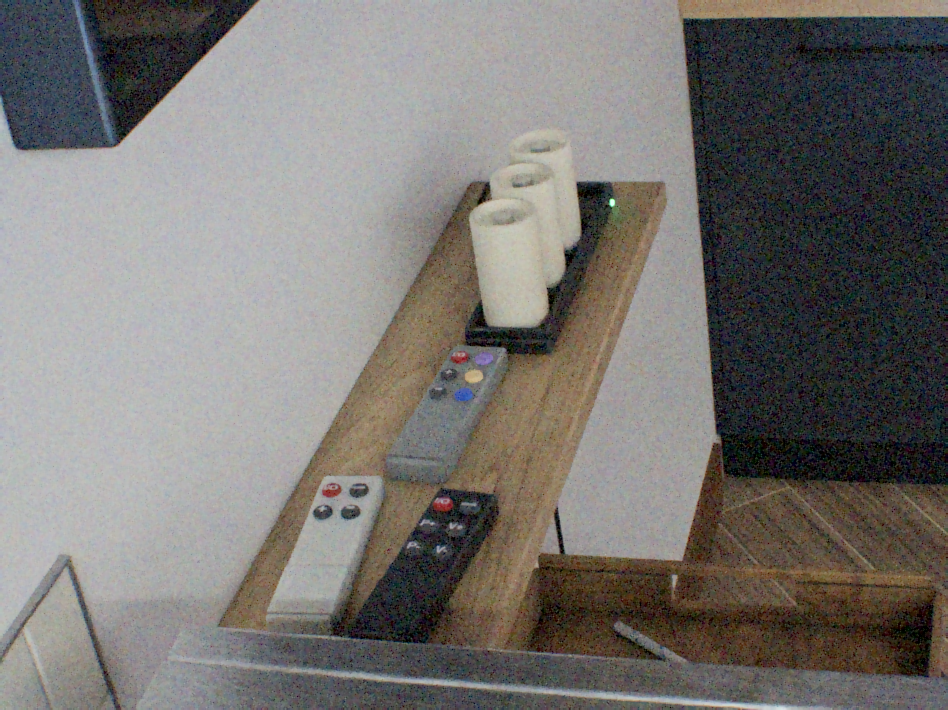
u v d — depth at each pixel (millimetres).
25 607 870
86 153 922
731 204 2737
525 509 1155
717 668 781
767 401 2919
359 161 1317
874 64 2549
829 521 2935
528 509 1155
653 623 1548
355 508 1145
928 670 1389
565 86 1919
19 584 868
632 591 1548
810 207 2704
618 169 2190
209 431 1079
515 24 1719
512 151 1385
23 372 868
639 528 2379
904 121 2585
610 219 1489
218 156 1080
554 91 1873
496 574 1101
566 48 1919
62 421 907
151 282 1000
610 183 1499
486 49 1626
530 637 1545
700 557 2806
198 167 1054
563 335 1337
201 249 1061
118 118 833
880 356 2815
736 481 3067
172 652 840
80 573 928
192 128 1044
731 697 763
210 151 1069
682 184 2624
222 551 1102
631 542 2330
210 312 1076
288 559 1143
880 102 2579
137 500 990
